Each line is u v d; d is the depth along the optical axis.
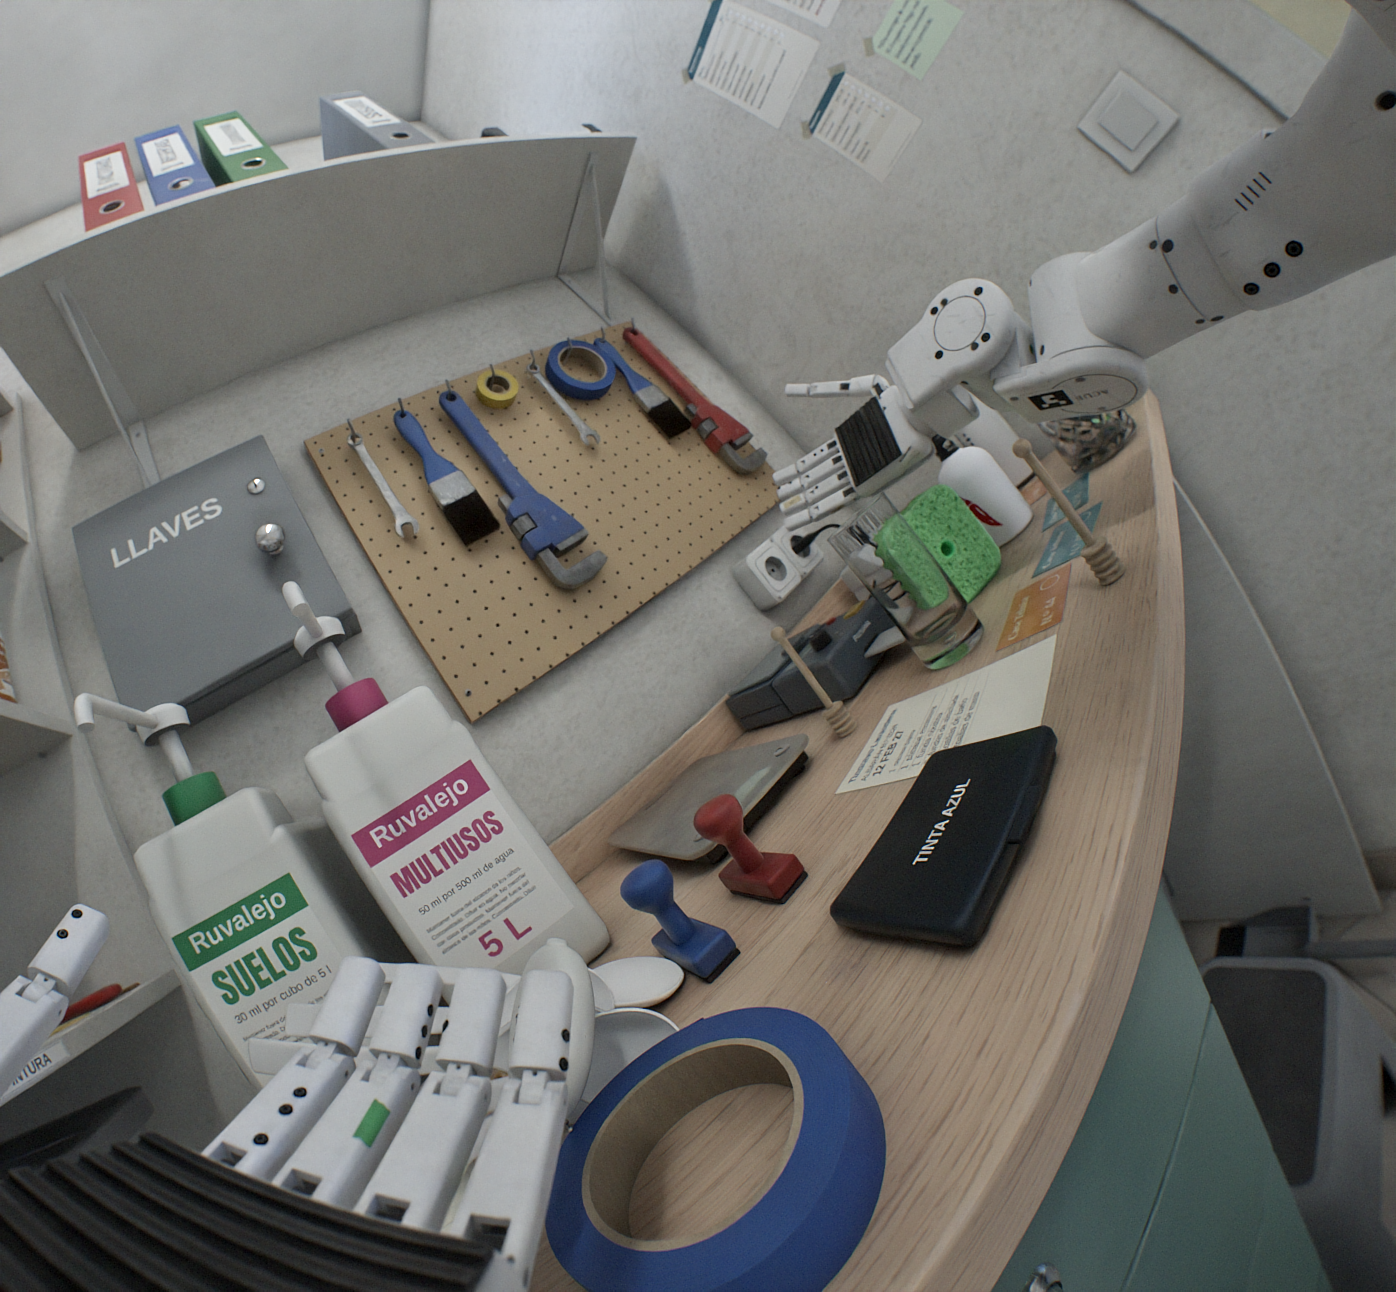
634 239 0.963
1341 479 0.193
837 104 0.525
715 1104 0.129
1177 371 0.331
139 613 0.469
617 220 0.971
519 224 0.816
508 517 0.651
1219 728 0.342
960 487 0.431
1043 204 0.387
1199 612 0.354
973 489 0.421
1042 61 0.298
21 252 0.802
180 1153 0.050
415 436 0.673
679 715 0.610
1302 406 0.215
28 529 0.531
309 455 0.684
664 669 0.635
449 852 0.318
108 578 0.477
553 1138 0.072
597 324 0.932
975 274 0.502
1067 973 0.081
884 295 0.625
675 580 0.677
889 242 0.579
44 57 0.601
